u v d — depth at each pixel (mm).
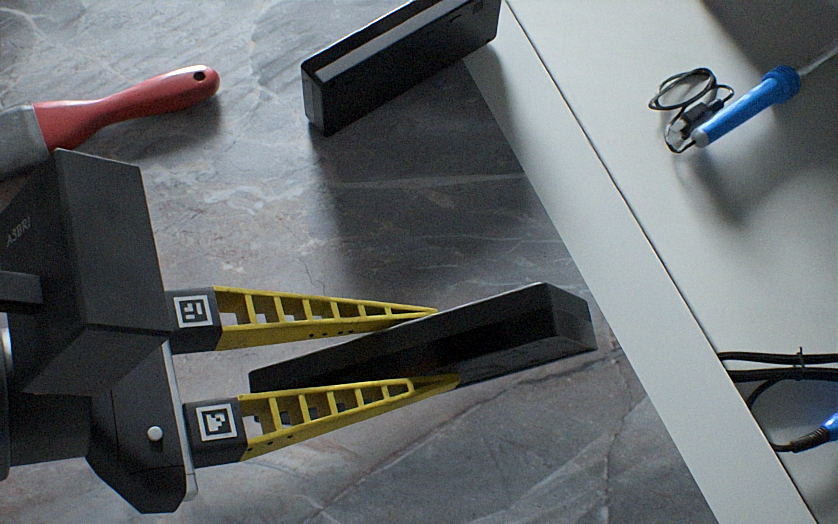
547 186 762
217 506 641
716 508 653
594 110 896
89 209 344
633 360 698
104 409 416
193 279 714
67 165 347
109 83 790
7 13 819
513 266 727
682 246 835
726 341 796
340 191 751
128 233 350
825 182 868
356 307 496
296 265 722
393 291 715
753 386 780
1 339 410
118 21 819
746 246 837
